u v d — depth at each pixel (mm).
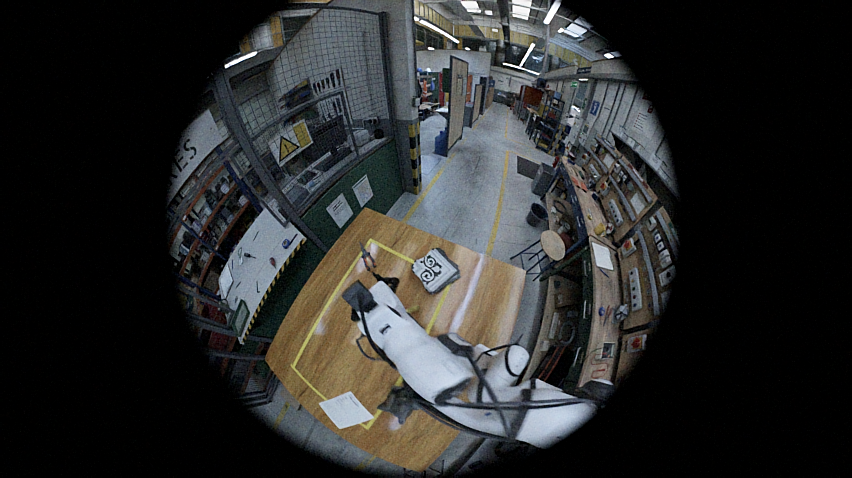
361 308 193
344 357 557
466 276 856
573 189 1210
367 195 1599
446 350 191
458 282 837
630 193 475
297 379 381
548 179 1979
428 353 173
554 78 2358
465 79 2225
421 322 707
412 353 174
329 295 778
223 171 1368
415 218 2046
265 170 562
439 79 4903
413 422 322
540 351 805
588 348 318
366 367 536
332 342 602
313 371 456
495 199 2241
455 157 2996
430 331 676
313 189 1096
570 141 1918
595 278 563
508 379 253
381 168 1644
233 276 553
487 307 735
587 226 828
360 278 856
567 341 769
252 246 744
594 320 403
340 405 342
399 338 203
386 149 1584
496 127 4451
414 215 2077
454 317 717
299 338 573
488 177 2583
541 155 3350
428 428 291
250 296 508
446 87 1950
